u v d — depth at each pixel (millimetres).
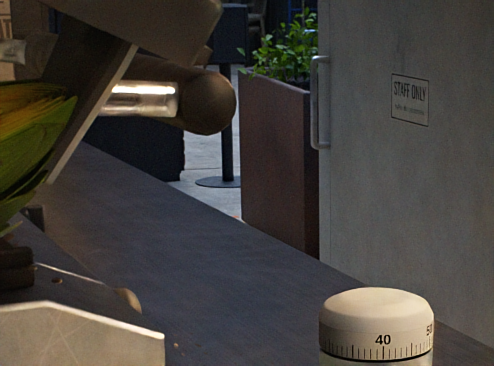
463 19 2744
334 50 3402
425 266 3055
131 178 1380
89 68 425
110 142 6293
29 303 518
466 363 756
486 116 2703
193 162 7088
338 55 3382
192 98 555
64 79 432
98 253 1034
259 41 12888
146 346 544
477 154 2758
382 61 3138
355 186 3382
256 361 760
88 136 6236
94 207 1222
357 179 3364
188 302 889
